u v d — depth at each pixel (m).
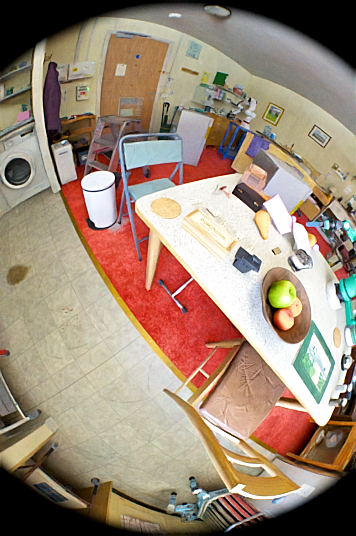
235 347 0.652
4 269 0.809
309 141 1.806
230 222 0.520
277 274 0.395
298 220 2.374
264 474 0.371
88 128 1.327
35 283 0.876
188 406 0.469
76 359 0.754
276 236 0.568
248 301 0.389
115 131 1.196
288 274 0.399
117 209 1.384
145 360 0.875
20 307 0.755
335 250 1.848
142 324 0.981
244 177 0.654
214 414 0.428
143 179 1.704
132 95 1.283
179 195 0.523
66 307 0.884
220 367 0.591
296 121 1.706
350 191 1.660
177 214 0.464
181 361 0.923
